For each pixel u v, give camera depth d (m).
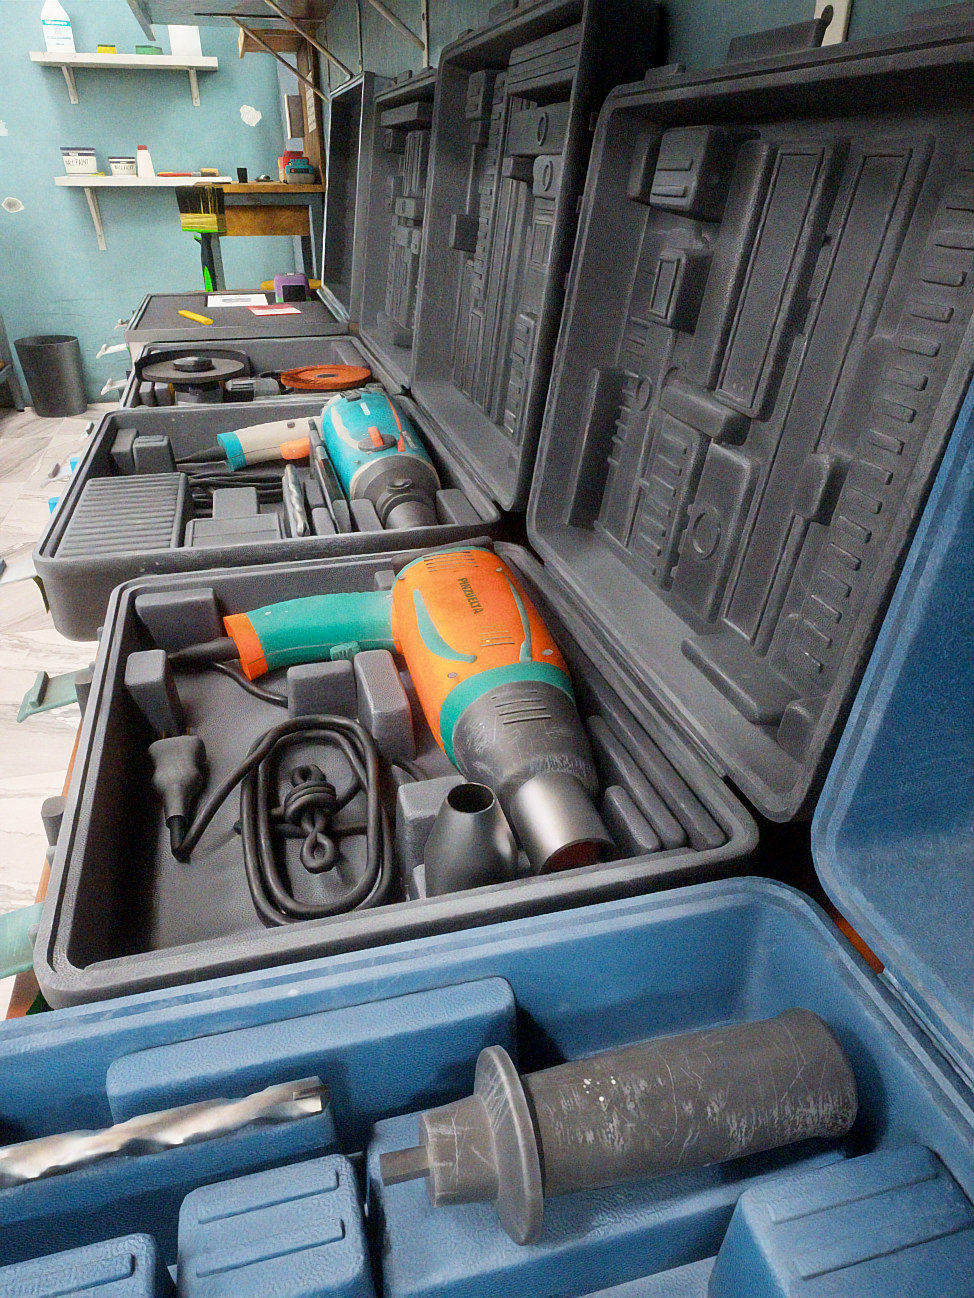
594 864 0.385
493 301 0.812
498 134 0.785
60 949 0.311
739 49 0.392
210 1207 0.228
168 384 1.113
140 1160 0.236
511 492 0.676
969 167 0.307
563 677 0.456
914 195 0.341
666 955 0.306
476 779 0.419
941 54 0.285
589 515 0.612
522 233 0.747
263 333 1.352
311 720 0.496
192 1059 0.258
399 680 0.502
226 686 0.563
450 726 0.446
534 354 0.601
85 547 0.619
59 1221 0.237
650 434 0.539
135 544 0.625
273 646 0.555
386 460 0.744
